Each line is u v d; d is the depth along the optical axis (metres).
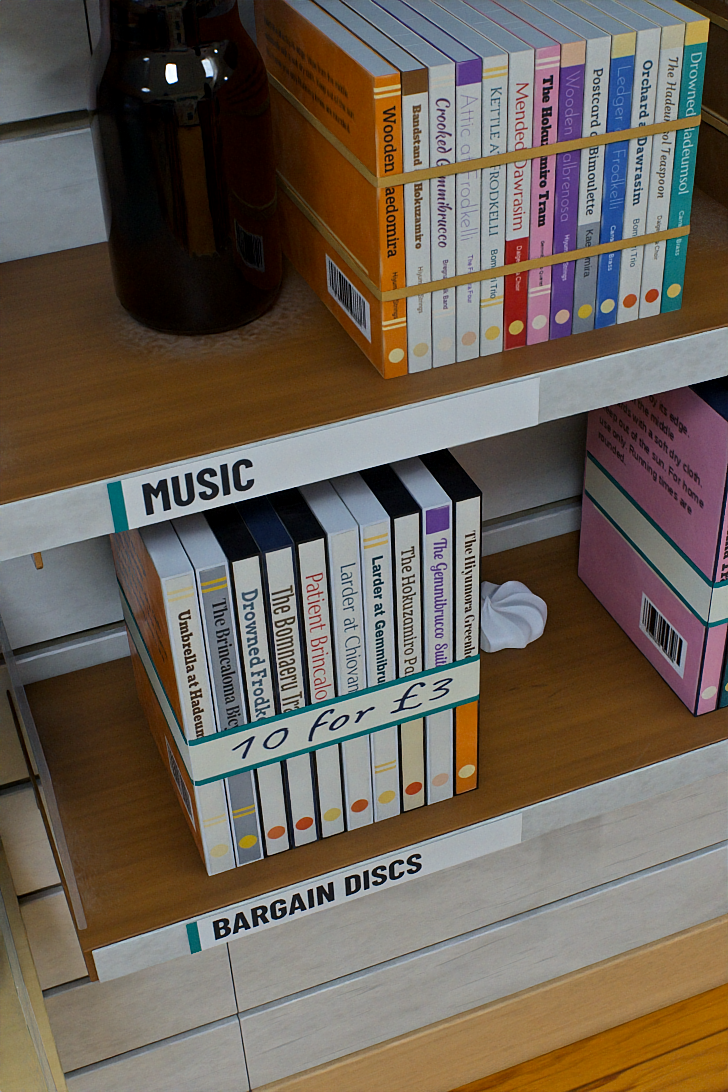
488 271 0.583
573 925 1.199
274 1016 1.117
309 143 0.609
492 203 0.567
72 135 0.675
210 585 0.622
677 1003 1.326
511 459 0.888
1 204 0.681
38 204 0.688
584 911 1.194
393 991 1.157
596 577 0.875
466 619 0.691
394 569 0.656
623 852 1.167
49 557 0.803
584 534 0.876
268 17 0.618
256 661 0.656
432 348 0.596
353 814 0.740
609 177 0.580
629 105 0.565
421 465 0.669
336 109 0.566
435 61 0.530
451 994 1.190
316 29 0.564
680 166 0.590
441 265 0.574
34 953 0.978
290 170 0.645
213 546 0.627
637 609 0.833
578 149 0.567
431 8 0.578
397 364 0.593
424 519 0.646
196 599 0.624
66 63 0.655
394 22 0.566
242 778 0.695
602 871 1.171
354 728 0.704
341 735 0.703
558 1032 1.275
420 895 1.099
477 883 1.117
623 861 1.174
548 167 0.567
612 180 0.581
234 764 0.687
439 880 1.097
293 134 0.627
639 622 0.835
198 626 0.633
